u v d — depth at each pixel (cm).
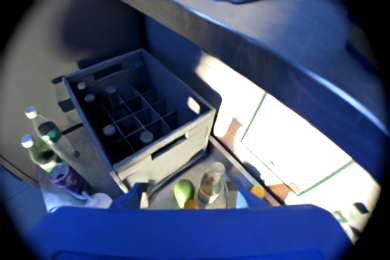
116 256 8.4
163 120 60.6
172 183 60.7
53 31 47.0
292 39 9.5
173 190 59.2
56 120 67.1
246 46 9.6
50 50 49.9
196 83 57.3
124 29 60.8
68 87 49.7
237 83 42.8
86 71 55.9
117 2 53.0
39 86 54.6
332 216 10.2
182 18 12.7
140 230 10.1
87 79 58.0
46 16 42.9
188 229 10.1
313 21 12.2
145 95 70.0
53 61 52.7
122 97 73.0
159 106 68.1
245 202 14.4
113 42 61.6
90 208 11.8
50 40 48.1
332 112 7.4
